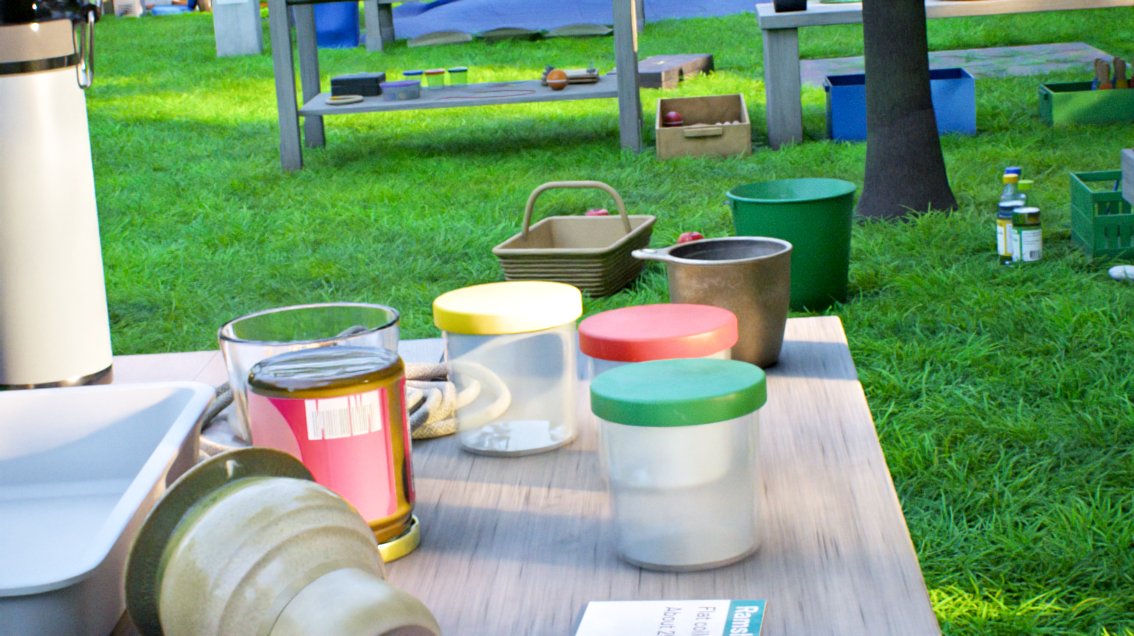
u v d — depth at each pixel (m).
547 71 7.738
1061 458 3.642
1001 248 5.326
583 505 1.098
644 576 0.989
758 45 10.442
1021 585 3.136
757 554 1.008
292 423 1.010
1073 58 9.335
